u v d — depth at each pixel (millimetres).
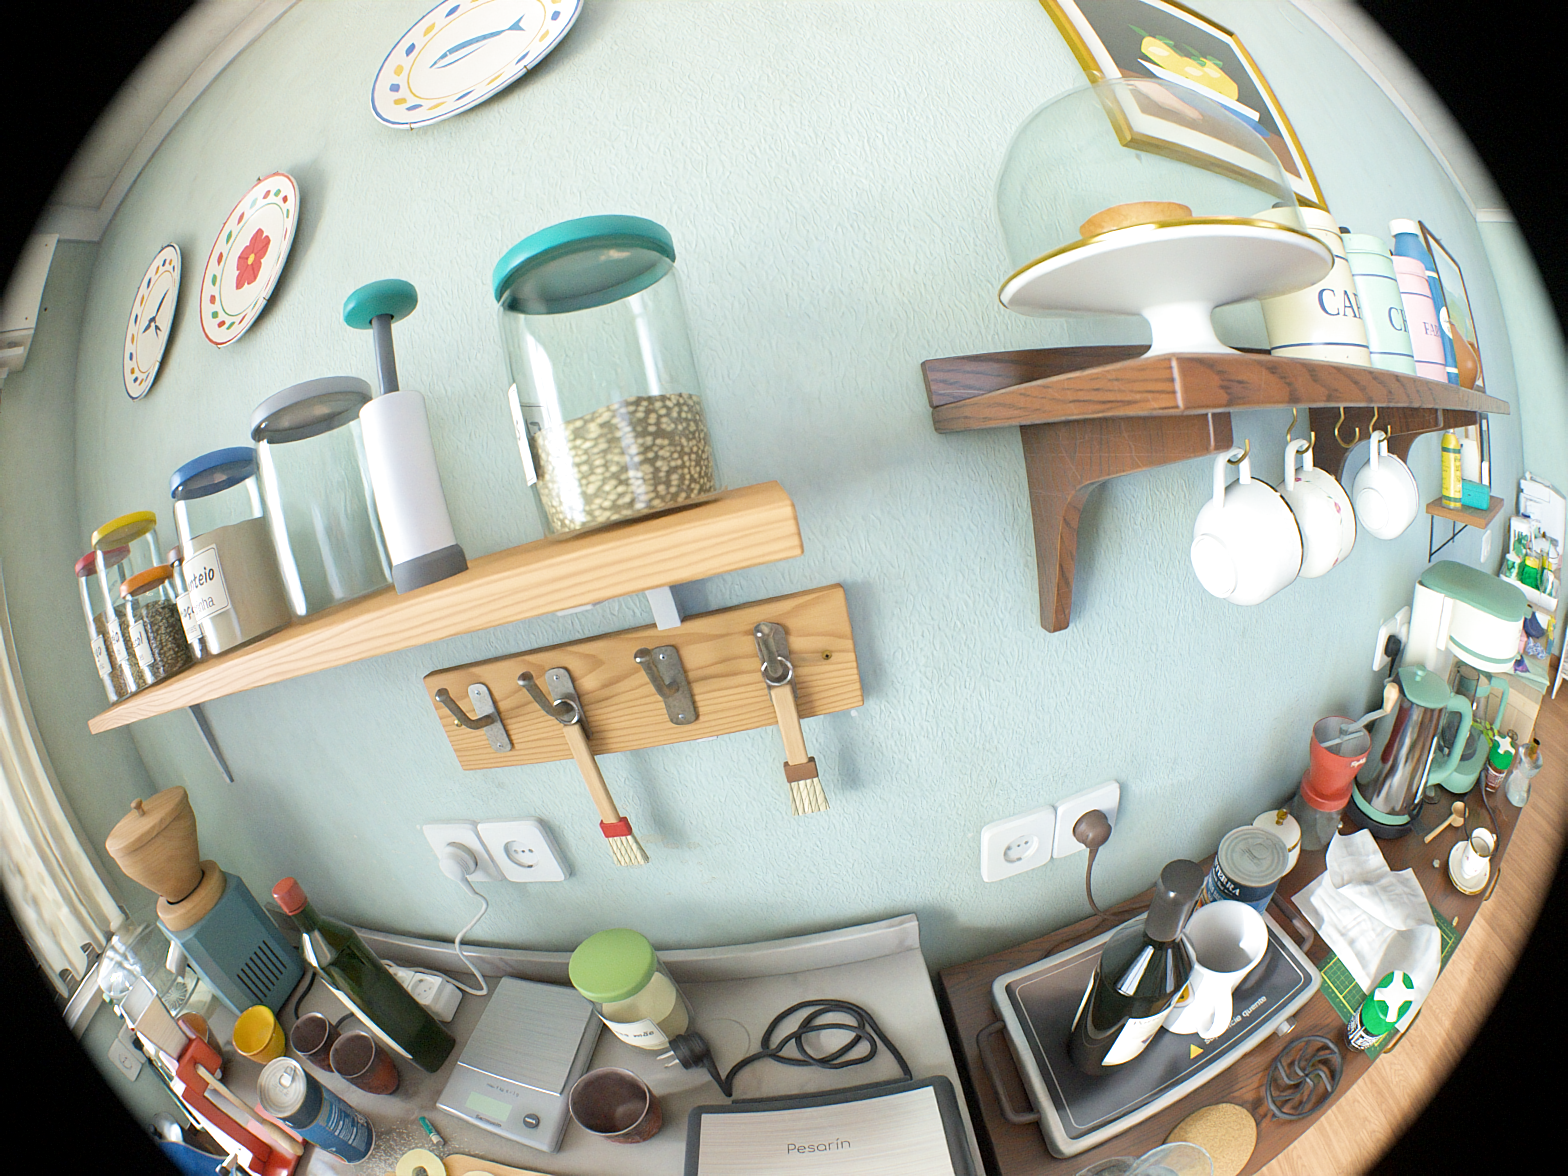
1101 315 264
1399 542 392
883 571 386
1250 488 231
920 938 496
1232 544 233
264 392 320
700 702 390
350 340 319
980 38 256
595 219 189
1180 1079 206
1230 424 164
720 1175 188
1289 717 450
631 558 177
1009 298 250
